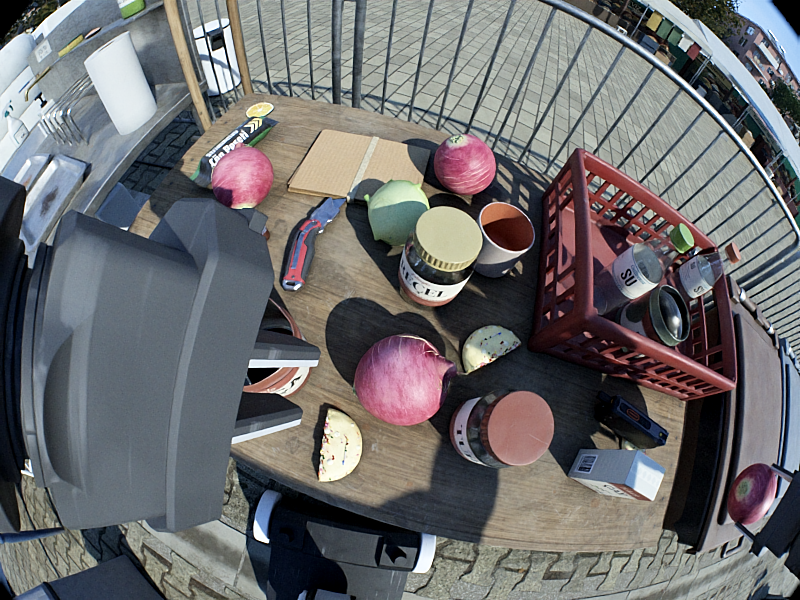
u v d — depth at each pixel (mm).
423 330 408
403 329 405
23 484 563
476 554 964
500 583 911
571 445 375
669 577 869
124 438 51
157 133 448
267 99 546
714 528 247
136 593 532
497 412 258
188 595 704
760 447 290
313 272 417
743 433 297
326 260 426
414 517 326
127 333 51
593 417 392
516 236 433
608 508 343
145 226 412
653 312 349
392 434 360
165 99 460
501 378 398
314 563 759
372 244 442
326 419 343
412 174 481
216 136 495
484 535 323
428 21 688
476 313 424
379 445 353
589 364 396
